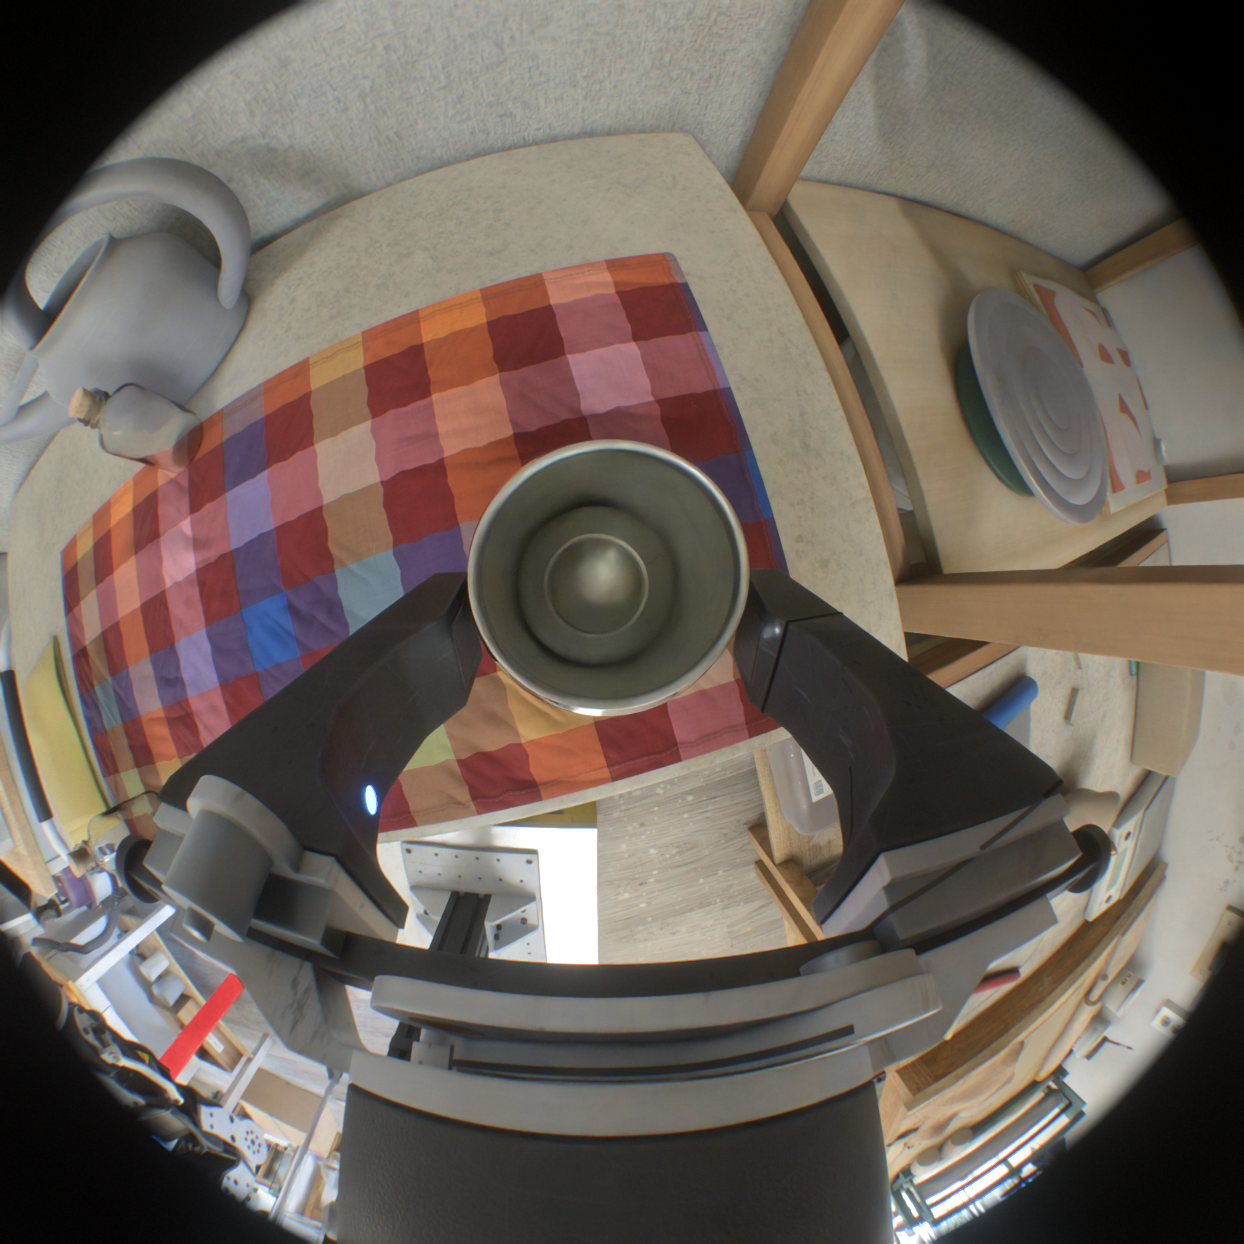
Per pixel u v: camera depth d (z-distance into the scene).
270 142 0.102
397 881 0.583
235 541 0.191
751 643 0.108
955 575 0.251
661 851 1.098
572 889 0.602
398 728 0.088
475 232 0.194
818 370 0.212
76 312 0.062
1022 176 0.170
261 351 0.187
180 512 0.186
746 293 0.207
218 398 0.186
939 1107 0.258
